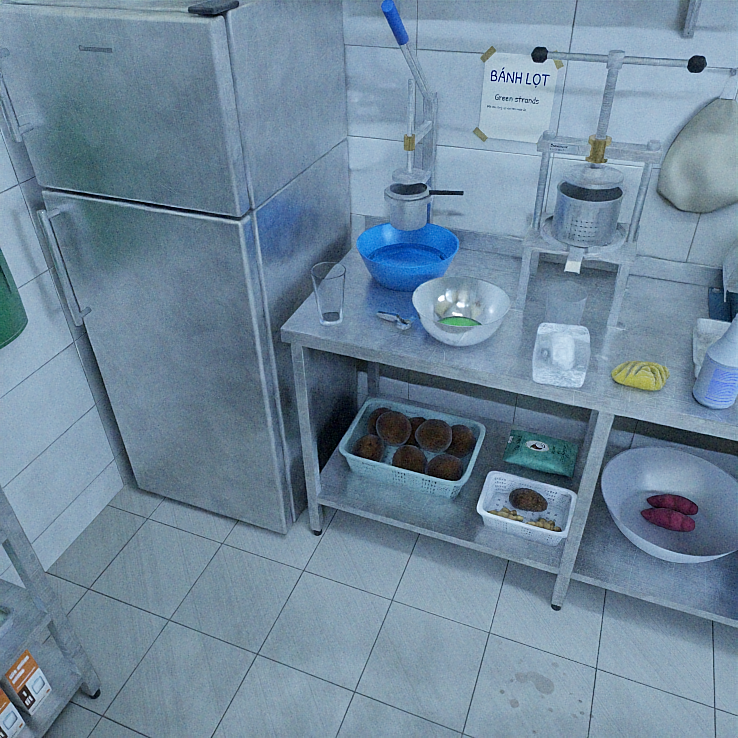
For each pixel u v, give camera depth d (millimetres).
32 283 1843
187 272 1662
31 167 1761
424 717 1741
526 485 2048
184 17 1283
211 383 1874
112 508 2341
